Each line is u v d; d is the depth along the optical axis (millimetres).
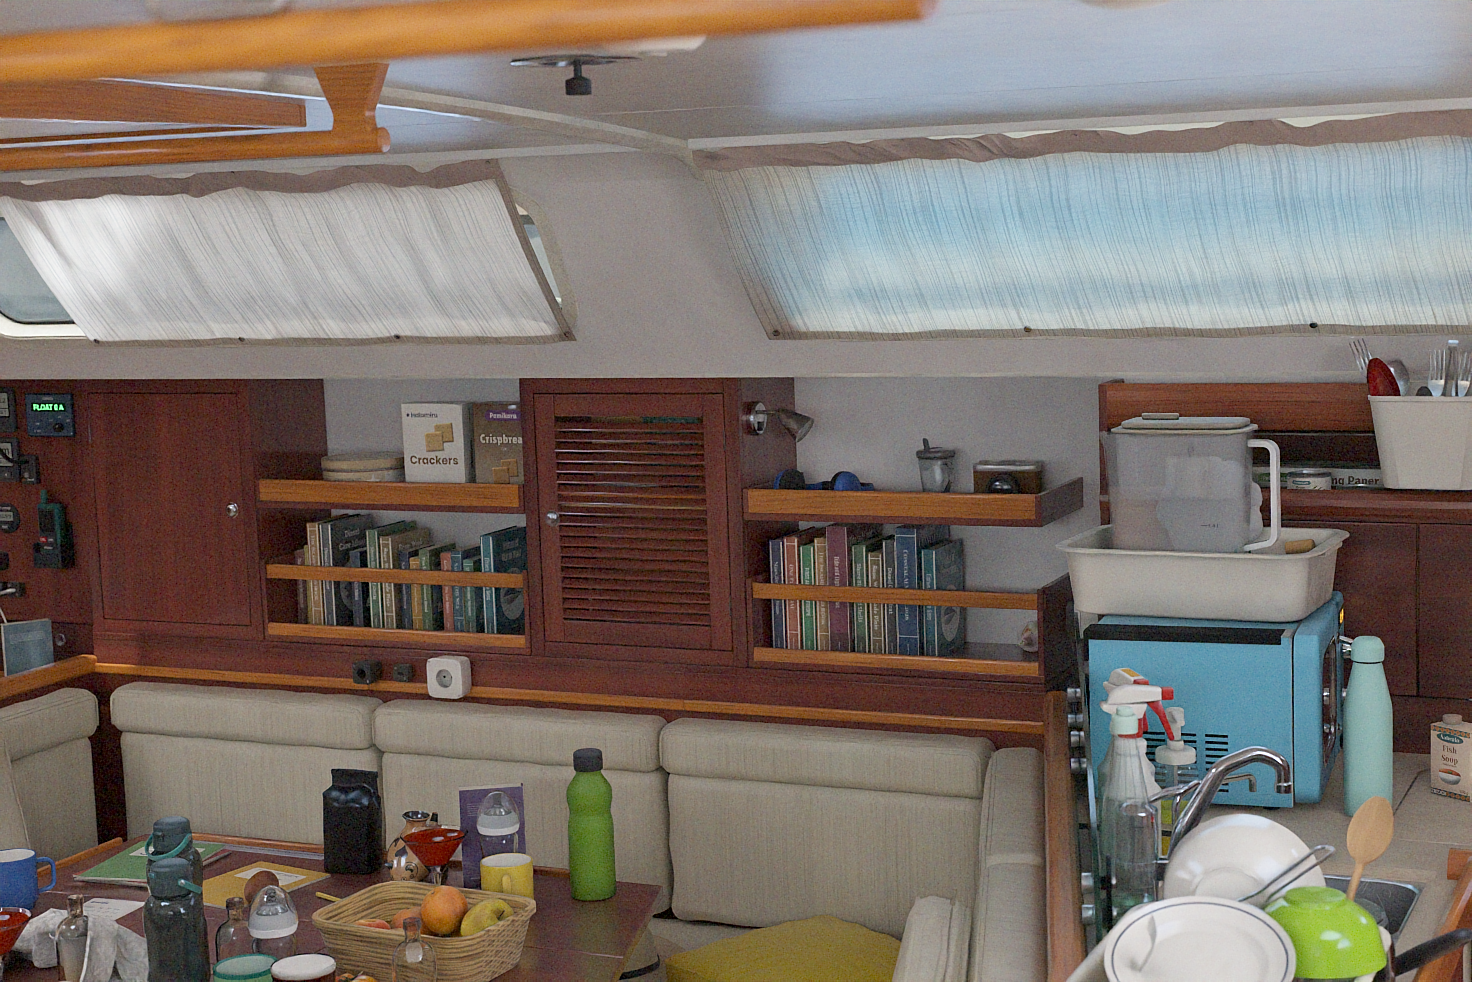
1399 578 3724
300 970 2959
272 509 4891
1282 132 3435
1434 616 3709
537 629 4582
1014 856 3361
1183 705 3432
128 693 4921
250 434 4817
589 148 3883
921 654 4311
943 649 4328
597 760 3699
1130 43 2641
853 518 4262
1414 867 3127
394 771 4666
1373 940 2423
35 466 5184
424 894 3524
